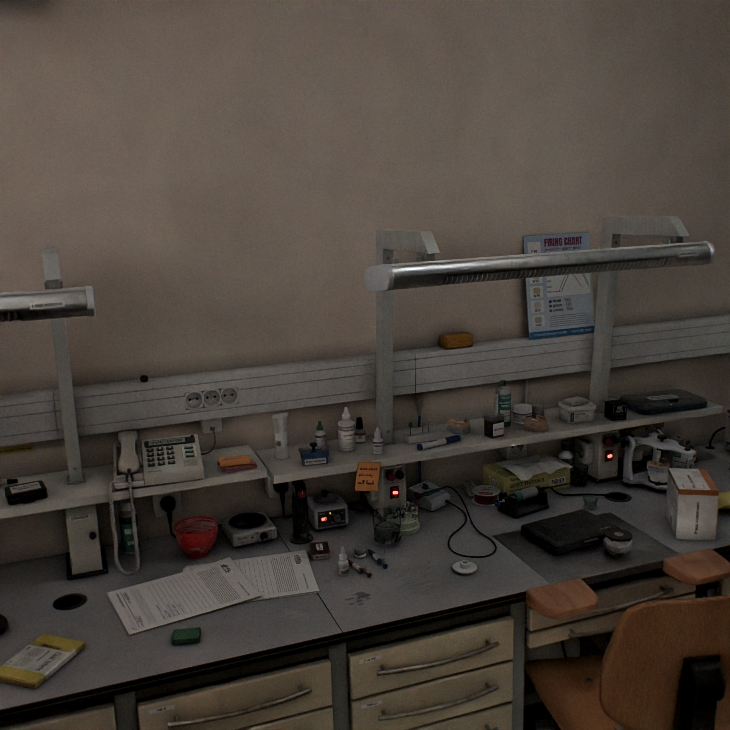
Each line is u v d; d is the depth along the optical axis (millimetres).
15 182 1939
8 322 1995
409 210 2293
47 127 1938
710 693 1619
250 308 2194
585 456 2531
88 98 1956
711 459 2677
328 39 2122
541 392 2567
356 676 1806
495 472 2426
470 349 2380
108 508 2171
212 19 2016
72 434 1975
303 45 2103
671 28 2464
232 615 1827
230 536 2152
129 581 1991
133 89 1986
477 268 1888
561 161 2427
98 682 1601
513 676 1985
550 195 2437
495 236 2402
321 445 2253
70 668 1649
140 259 2071
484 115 2313
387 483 2267
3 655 1700
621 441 2459
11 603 1905
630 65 2442
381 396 2247
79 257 2021
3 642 1747
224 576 1991
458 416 2481
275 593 1911
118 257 2052
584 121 2426
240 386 2166
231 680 1842
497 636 1918
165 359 2144
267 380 2188
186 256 2109
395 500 2286
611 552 2046
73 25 1914
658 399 2533
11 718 1539
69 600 1928
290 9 2074
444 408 2459
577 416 2411
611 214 2524
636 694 1680
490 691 1907
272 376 2190
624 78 2444
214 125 2068
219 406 2157
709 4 2493
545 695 1999
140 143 2016
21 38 1883
